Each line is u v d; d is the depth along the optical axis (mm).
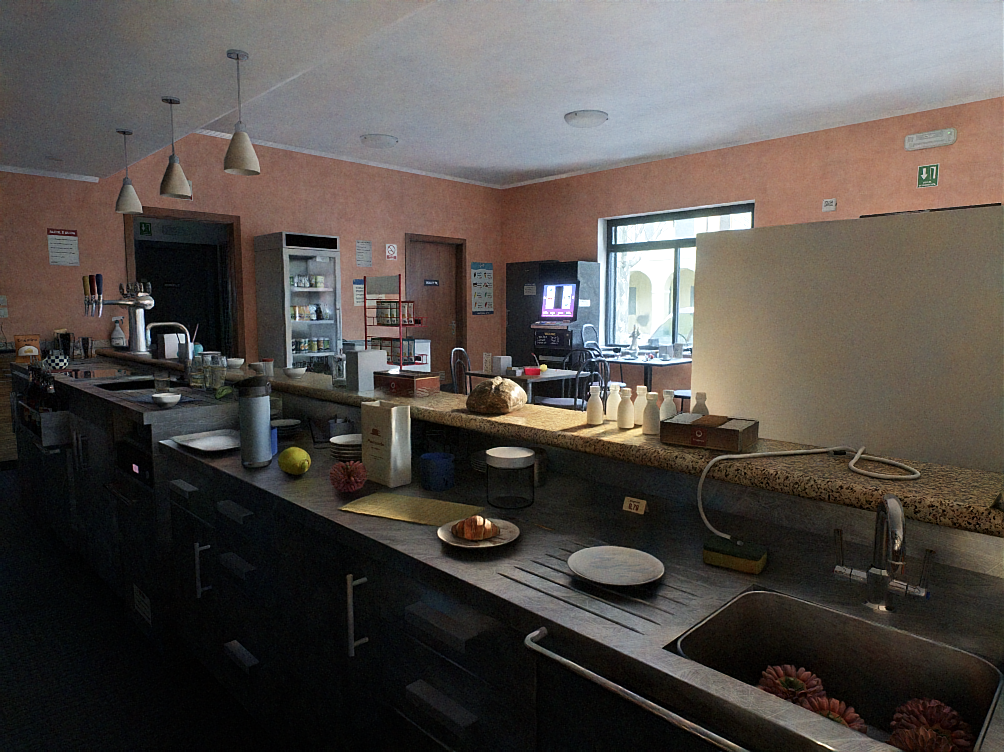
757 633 1007
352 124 5790
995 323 1227
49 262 5217
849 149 5670
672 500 1481
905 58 4251
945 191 5194
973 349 1254
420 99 5093
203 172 6009
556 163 7352
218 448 2009
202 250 9266
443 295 8308
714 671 785
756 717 704
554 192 8090
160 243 8656
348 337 7237
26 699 2035
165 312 9015
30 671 2192
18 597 2751
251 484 1623
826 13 3602
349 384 2237
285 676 1612
